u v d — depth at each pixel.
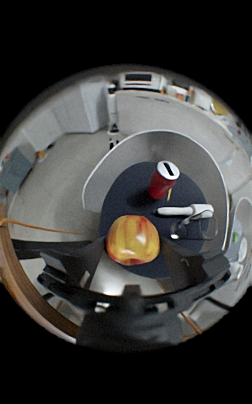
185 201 0.299
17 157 0.515
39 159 1.069
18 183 0.802
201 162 0.263
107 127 1.343
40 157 1.080
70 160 1.047
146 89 0.336
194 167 0.300
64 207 0.827
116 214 0.288
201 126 0.444
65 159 1.067
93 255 0.086
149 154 0.342
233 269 0.112
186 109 0.367
